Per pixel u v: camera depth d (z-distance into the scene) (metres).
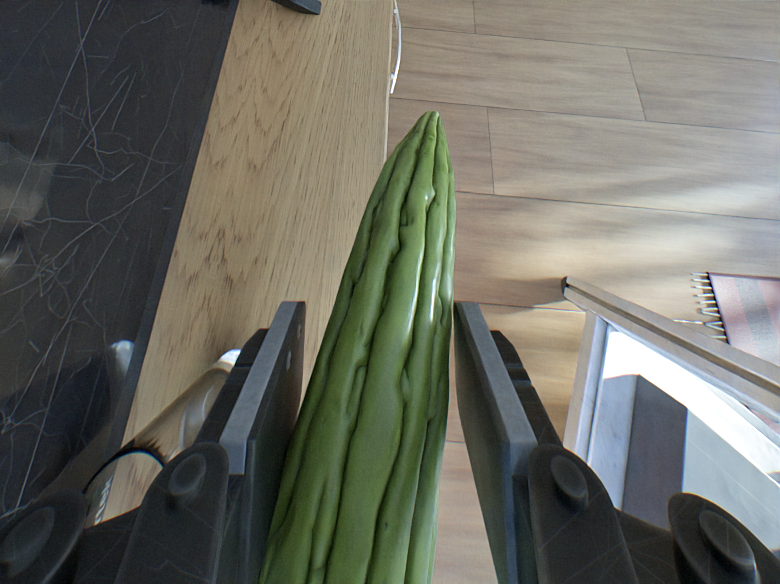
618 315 0.560
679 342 0.459
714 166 0.856
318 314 0.295
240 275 0.304
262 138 0.354
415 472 0.063
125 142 0.204
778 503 0.440
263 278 0.304
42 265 0.156
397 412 0.067
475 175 0.822
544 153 0.851
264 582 0.057
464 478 0.607
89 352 0.186
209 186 0.333
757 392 0.358
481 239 0.765
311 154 0.349
